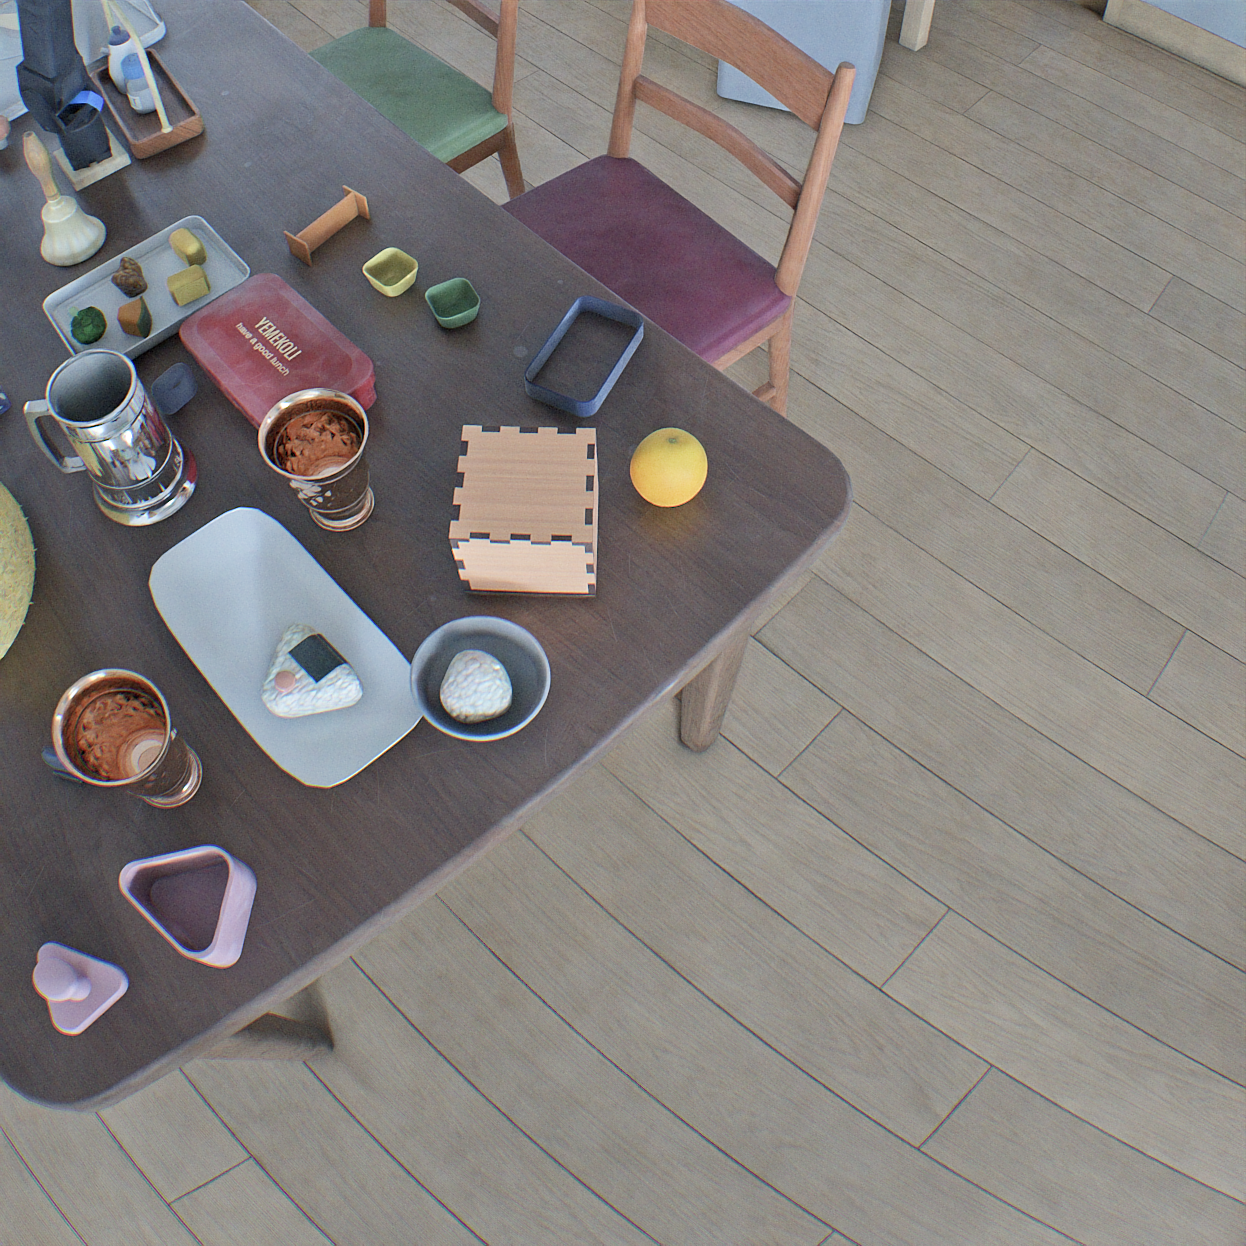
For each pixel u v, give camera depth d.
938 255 2.142
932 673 1.394
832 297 2.043
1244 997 0.902
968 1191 0.735
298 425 0.798
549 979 1.011
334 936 0.529
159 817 0.582
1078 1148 0.763
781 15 2.366
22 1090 0.378
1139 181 2.342
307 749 0.636
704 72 2.666
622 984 1.010
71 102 1.131
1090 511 1.622
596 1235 0.705
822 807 1.225
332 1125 0.803
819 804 1.229
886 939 1.056
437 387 0.941
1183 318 1.983
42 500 0.796
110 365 0.787
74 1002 0.442
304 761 0.627
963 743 1.295
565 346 0.988
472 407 0.924
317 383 0.873
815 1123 0.840
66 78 1.101
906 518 1.628
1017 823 1.183
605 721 0.684
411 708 0.670
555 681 0.710
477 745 0.662
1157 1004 0.923
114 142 1.189
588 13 2.884
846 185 2.320
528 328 1.005
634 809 1.224
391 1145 0.791
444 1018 0.953
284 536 0.783
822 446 0.898
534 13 2.879
